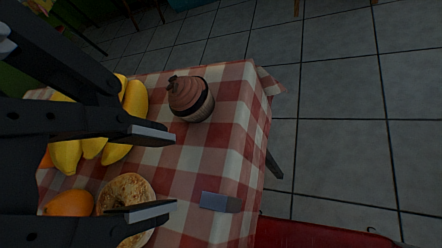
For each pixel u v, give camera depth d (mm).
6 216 51
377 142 817
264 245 427
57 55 74
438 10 954
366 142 833
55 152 248
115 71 2011
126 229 86
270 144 1002
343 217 755
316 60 1108
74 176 325
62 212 237
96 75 87
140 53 1963
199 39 1655
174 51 1728
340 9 1199
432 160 722
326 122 937
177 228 214
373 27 1056
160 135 118
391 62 936
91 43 2079
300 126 980
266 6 1495
